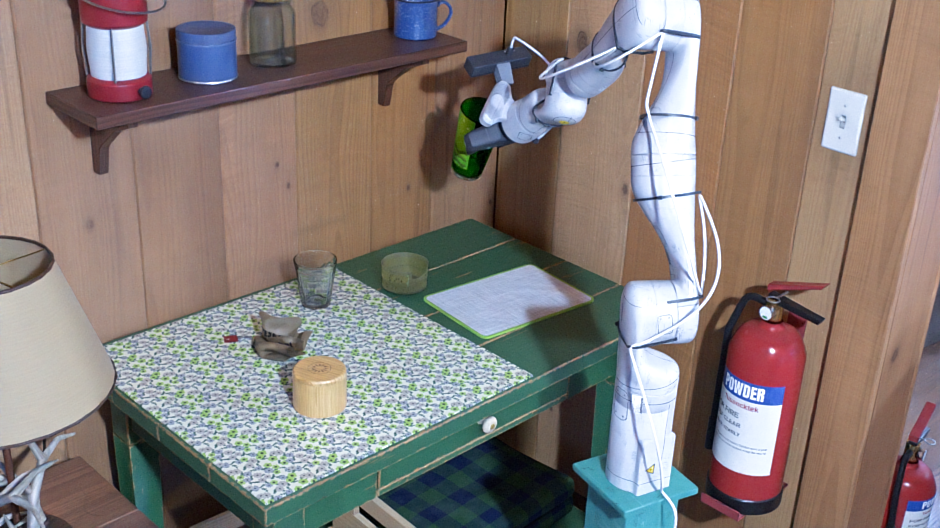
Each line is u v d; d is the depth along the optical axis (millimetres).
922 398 3591
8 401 1625
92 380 1728
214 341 2183
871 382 2204
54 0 1904
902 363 2262
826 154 2162
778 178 2250
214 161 2229
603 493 1787
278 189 2361
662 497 1780
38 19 1896
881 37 2024
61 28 1928
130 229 2150
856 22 2049
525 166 2734
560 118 1952
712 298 2444
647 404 1661
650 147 1661
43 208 2014
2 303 1613
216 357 2131
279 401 2008
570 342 2245
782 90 2191
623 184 2534
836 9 2070
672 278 1718
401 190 2606
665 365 1727
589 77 1838
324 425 1948
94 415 2233
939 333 3902
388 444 1906
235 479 1804
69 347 1692
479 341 2232
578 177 2624
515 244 2641
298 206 2414
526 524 2531
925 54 1958
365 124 2465
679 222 1592
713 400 2368
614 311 2368
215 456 1855
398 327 2262
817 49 2117
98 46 1870
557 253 2737
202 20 2108
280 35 2238
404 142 2563
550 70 1969
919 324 2255
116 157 2080
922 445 3358
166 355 2129
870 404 2219
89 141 2033
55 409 1665
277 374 2087
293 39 2266
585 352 2212
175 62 2099
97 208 2088
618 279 2620
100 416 2243
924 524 2796
